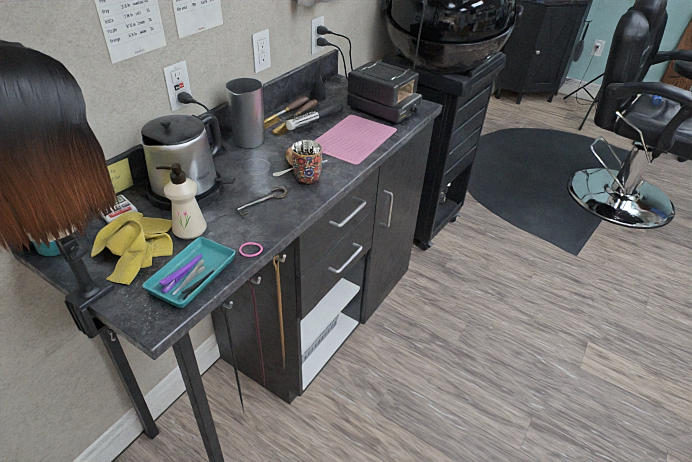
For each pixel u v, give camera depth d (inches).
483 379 72.33
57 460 53.77
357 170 50.77
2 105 23.62
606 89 89.66
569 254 94.76
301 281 49.66
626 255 95.13
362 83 58.37
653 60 99.49
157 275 37.16
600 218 103.95
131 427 61.82
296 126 54.91
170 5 43.68
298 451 63.02
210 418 46.44
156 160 41.62
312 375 66.54
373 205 58.42
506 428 66.49
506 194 109.17
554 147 126.53
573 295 86.29
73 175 27.42
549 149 125.62
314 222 47.02
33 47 35.43
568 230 99.95
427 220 88.31
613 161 122.09
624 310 83.97
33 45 35.38
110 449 59.95
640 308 84.46
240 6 50.76
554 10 129.03
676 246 97.81
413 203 71.68
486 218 102.69
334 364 73.42
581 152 125.01
